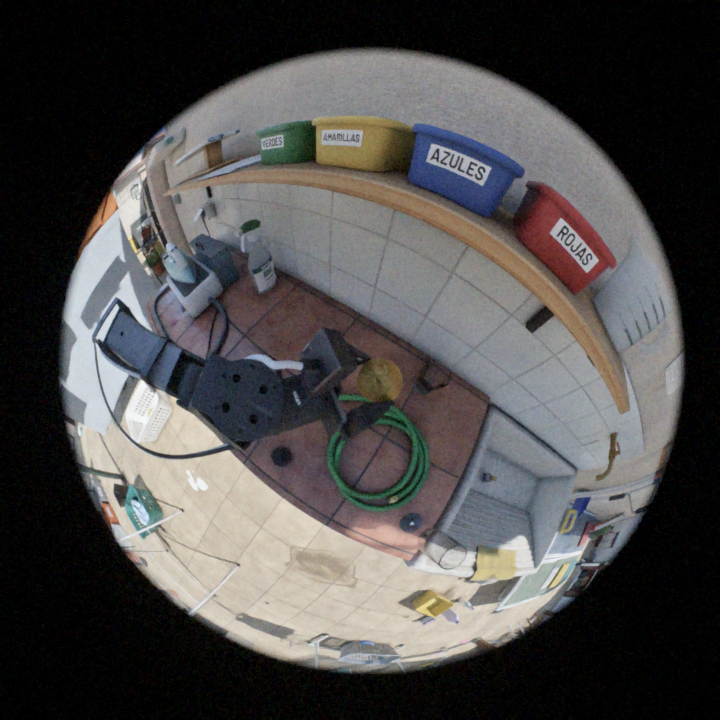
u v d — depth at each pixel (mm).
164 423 956
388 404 273
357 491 385
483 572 297
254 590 520
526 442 548
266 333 532
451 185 108
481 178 88
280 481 377
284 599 548
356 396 484
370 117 71
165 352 144
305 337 547
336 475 385
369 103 113
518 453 643
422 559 337
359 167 127
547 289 102
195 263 489
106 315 75
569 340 261
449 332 469
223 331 494
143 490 521
